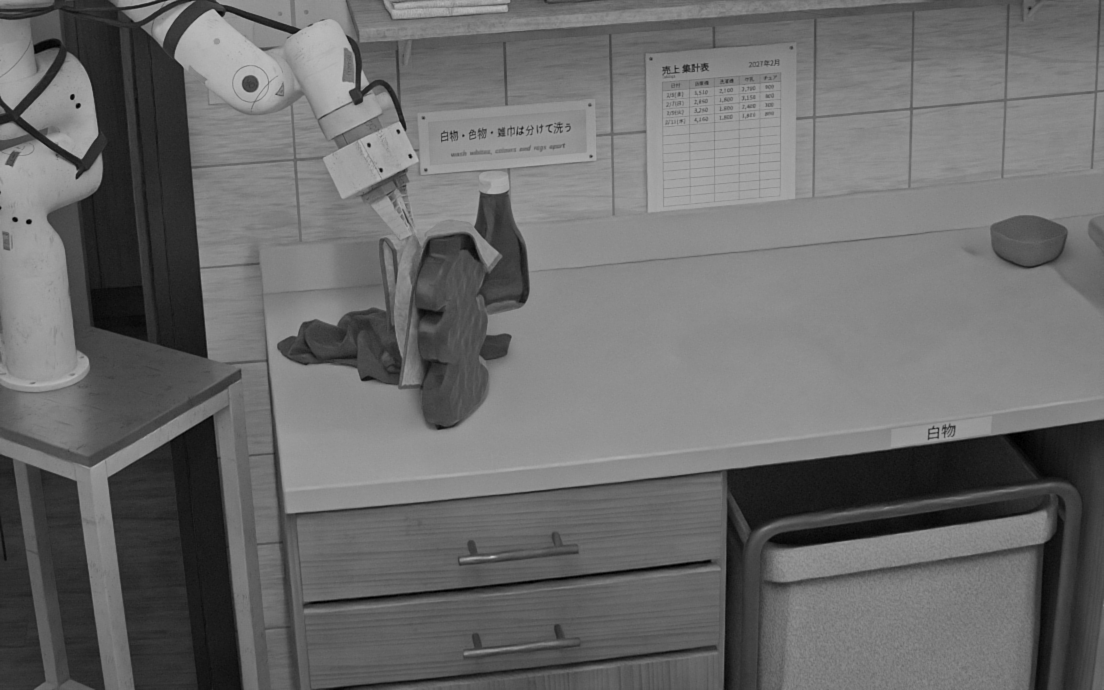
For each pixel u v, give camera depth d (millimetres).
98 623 2438
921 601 2486
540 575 2318
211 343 2827
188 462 2861
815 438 2313
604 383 2479
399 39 2484
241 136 2758
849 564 2442
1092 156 2944
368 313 2662
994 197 2916
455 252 2331
